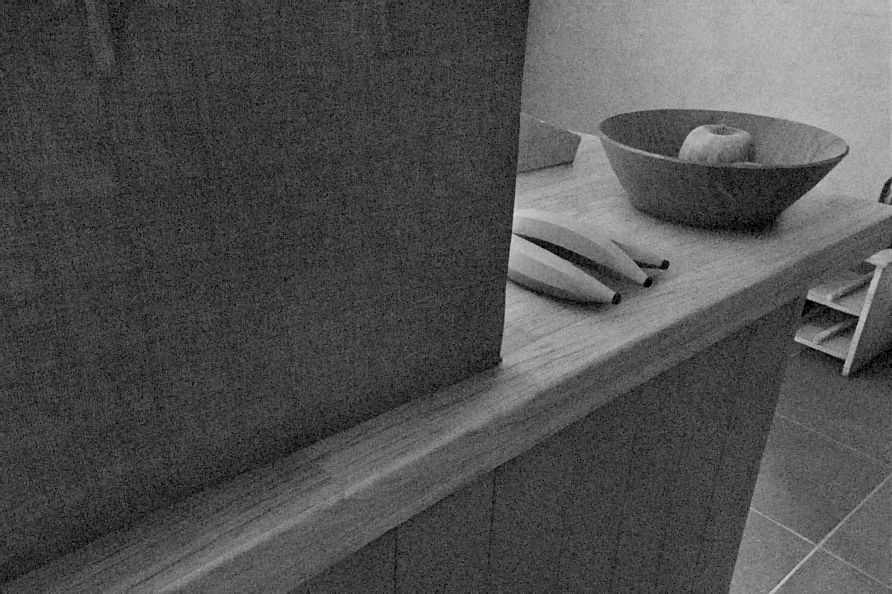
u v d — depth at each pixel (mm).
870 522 1685
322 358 402
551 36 3040
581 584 721
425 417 448
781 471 1823
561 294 588
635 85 2816
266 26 315
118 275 312
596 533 705
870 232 781
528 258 600
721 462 858
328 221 370
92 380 321
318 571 395
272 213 347
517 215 644
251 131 326
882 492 1775
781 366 876
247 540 358
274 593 378
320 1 325
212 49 304
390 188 389
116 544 354
